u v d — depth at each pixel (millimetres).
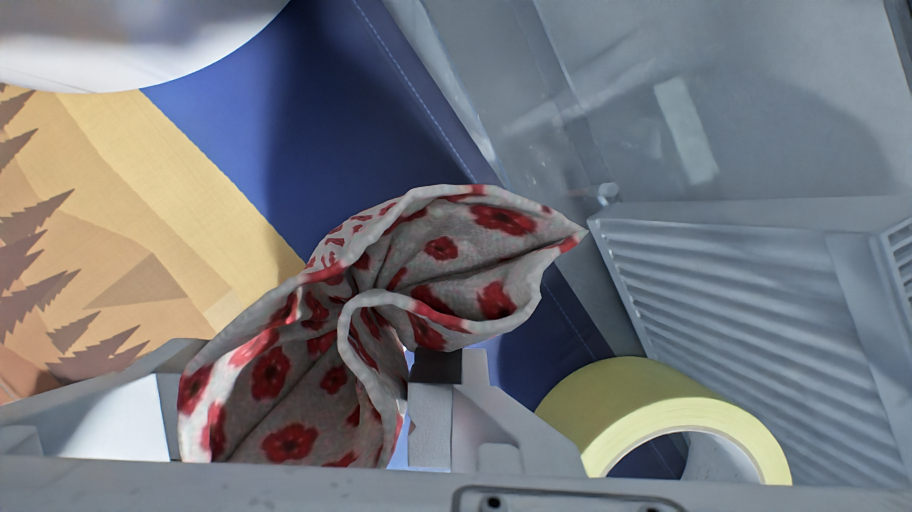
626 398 178
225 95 182
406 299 68
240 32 167
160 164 182
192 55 162
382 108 190
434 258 107
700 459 220
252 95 183
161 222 185
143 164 181
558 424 192
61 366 187
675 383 185
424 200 73
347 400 100
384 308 93
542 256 74
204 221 187
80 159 178
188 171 184
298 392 97
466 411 73
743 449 178
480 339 78
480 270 106
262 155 187
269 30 181
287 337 92
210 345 68
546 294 210
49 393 69
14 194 177
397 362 93
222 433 80
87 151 178
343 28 185
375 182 194
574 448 59
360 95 189
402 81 190
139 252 185
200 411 74
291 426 91
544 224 84
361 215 158
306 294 89
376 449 73
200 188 185
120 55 141
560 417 194
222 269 190
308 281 68
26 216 178
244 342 72
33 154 176
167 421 80
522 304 74
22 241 179
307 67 185
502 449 59
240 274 191
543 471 55
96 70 147
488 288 82
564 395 204
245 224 189
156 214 184
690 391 177
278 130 186
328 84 186
